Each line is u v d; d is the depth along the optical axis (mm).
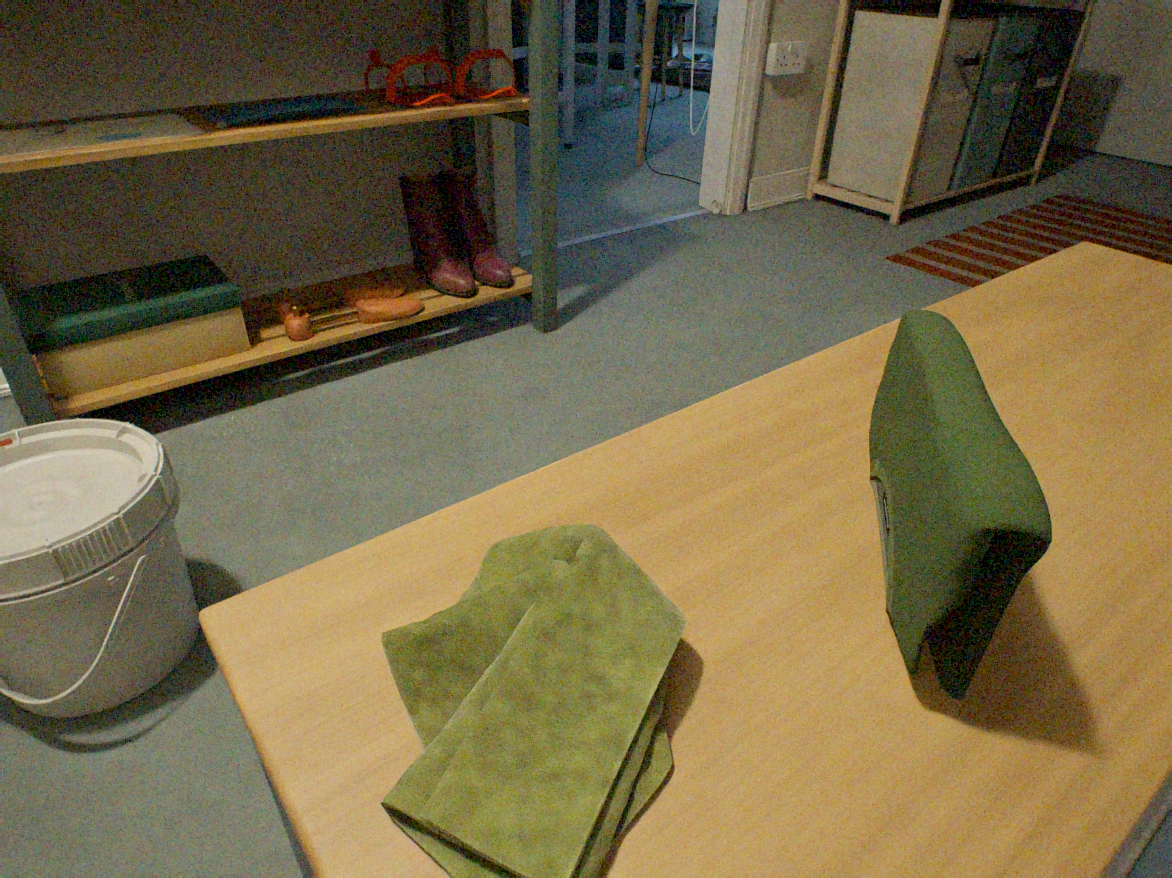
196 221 1482
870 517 404
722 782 274
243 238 1551
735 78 2204
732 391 515
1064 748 288
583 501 411
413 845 253
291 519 1117
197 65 1365
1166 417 499
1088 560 379
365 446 1280
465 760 257
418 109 1335
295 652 320
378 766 277
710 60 5323
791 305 1823
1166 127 3107
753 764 281
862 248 2183
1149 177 3001
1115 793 273
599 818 251
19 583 696
